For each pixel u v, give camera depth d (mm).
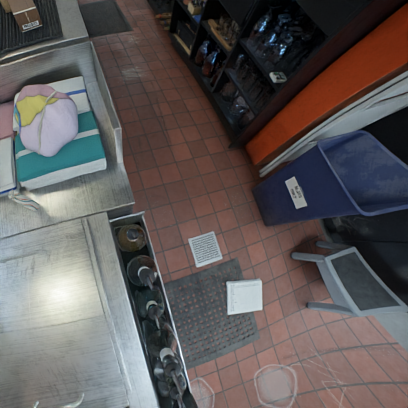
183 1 1233
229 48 1000
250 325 1028
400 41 558
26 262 421
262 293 1082
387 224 865
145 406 345
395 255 876
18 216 465
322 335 994
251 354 984
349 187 757
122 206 469
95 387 353
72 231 453
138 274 407
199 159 1332
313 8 594
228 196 1257
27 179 433
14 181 453
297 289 1074
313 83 724
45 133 382
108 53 1664
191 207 1242
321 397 919
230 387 938
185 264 1150
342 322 1012
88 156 432
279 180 961
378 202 688
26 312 391
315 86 720
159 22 1826
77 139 441
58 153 432
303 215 839
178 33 1503
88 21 1846
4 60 434
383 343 987
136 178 1301
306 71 671
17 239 450
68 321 387
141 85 1529
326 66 677
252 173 1300
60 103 391
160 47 1684
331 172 647
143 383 360
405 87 581
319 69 681
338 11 552
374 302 833
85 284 407
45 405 342
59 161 428
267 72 808
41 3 493
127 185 480
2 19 473
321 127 749
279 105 887
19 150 439
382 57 578
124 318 400
